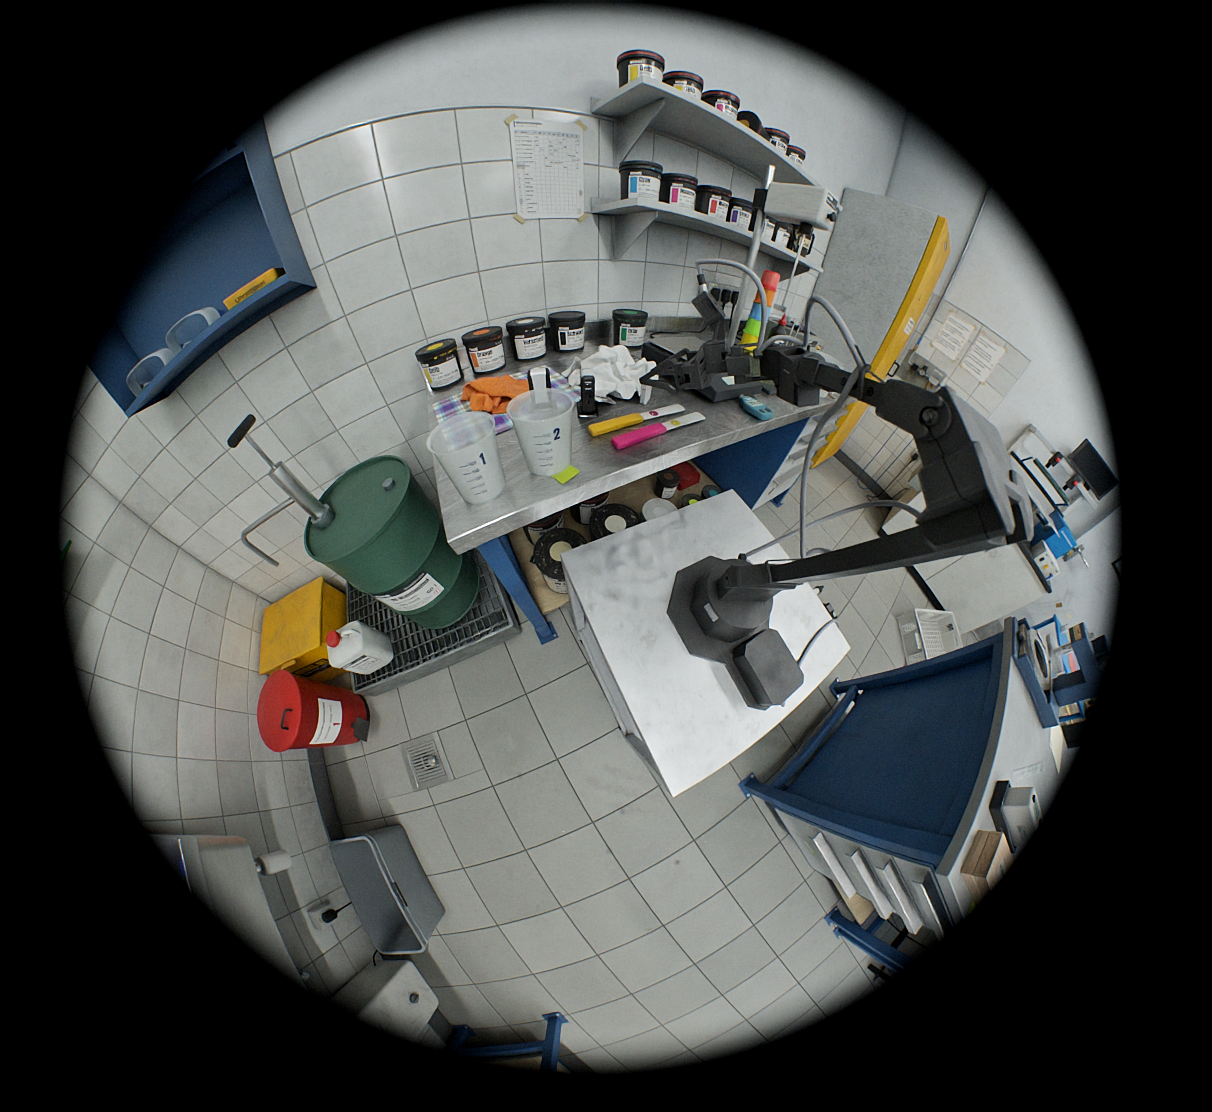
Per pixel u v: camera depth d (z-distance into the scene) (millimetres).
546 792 777
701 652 405
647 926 422
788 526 1476
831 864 280
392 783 724
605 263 643
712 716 353
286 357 386
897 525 1244
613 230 551
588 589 482
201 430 298
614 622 447
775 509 1553
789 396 260
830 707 875
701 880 529
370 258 351
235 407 353
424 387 709
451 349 576
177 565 350
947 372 750
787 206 298
